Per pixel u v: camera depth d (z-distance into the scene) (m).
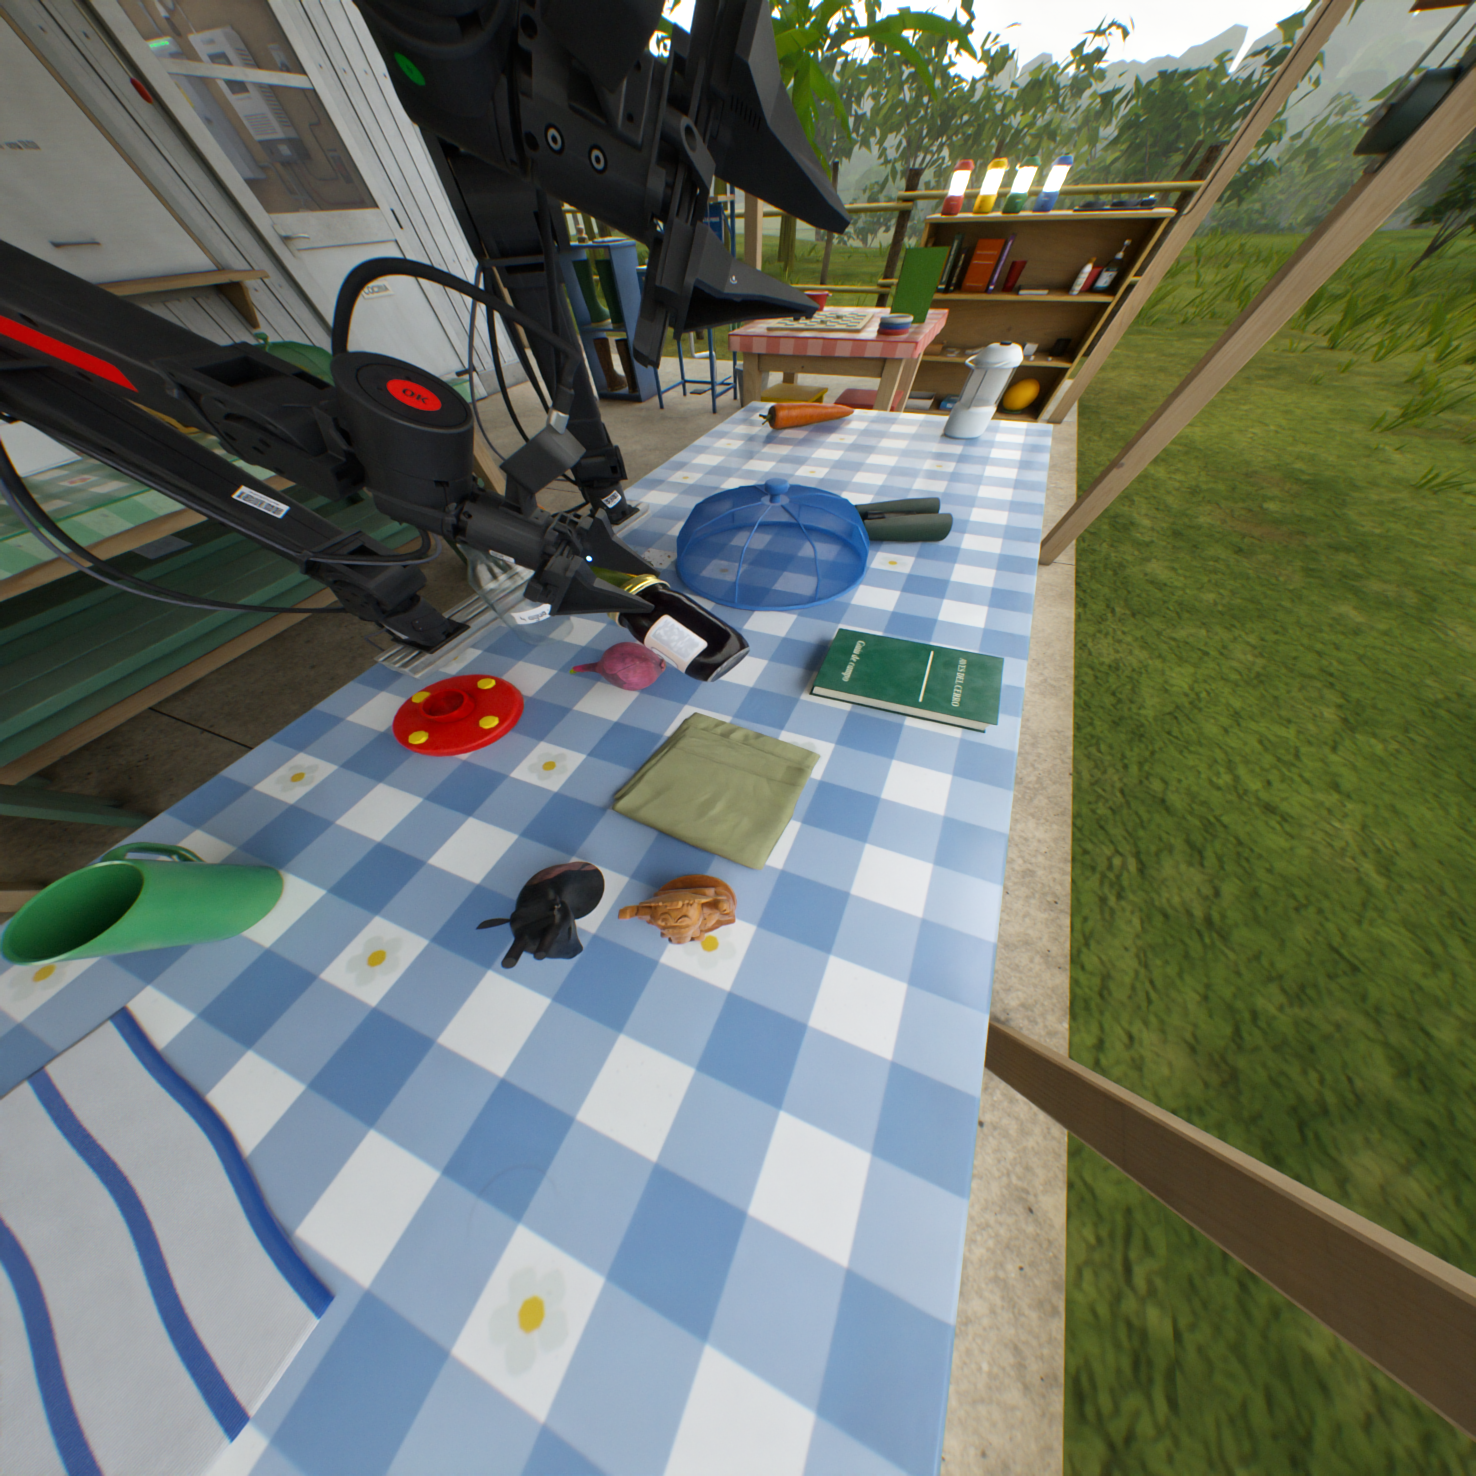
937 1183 0.239
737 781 0.396
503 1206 0.238
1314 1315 0.308
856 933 0.320
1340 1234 0.313
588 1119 0.260
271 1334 0.213
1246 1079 0.781
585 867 0.344
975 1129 0.253
